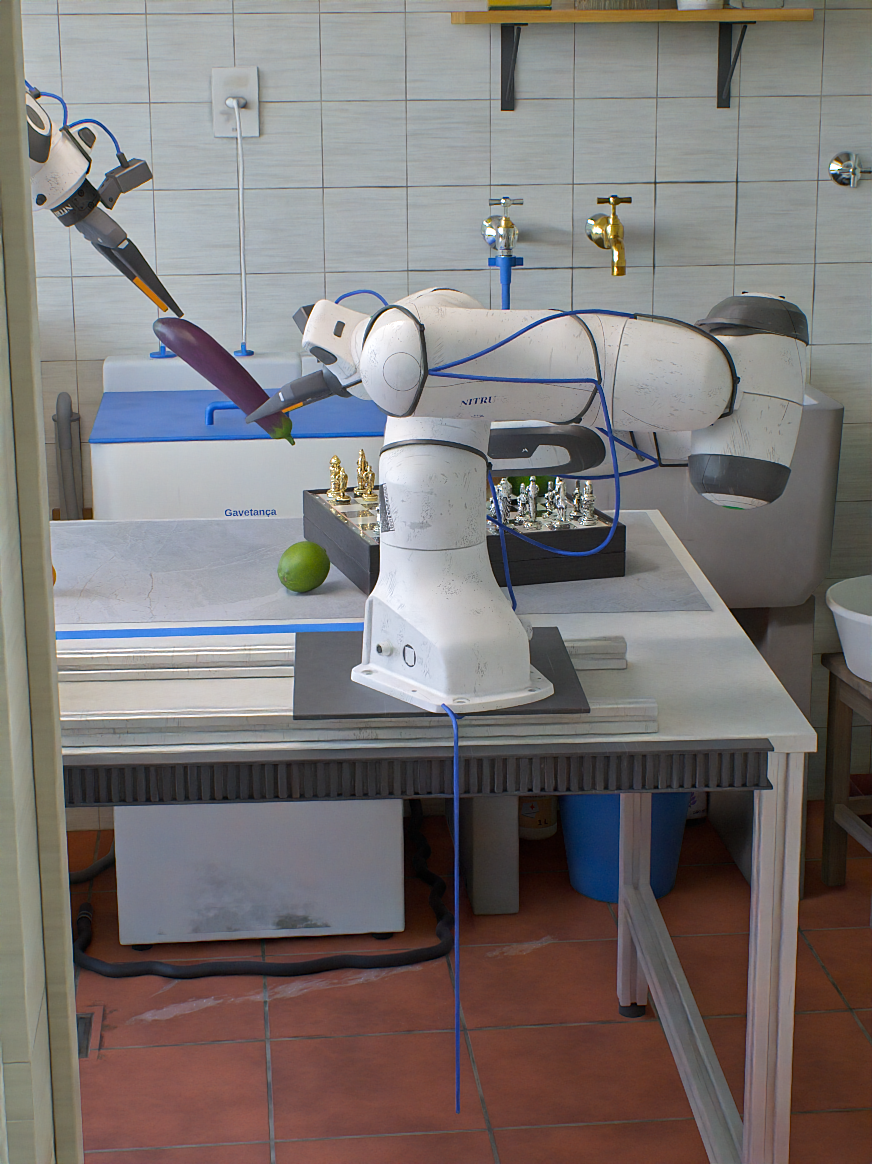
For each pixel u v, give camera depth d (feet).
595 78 12.325
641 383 6.685
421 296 7.062
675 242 12.613
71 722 6.831
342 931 11.471
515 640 6.926
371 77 12.200
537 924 11.762
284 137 12.238
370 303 12.529
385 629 7.079
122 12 11.977
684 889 12.223
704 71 12.375
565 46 12.262
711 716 7.114
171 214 12.286
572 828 12.018
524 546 8.730
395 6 12.113
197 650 7.562
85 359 12.450
